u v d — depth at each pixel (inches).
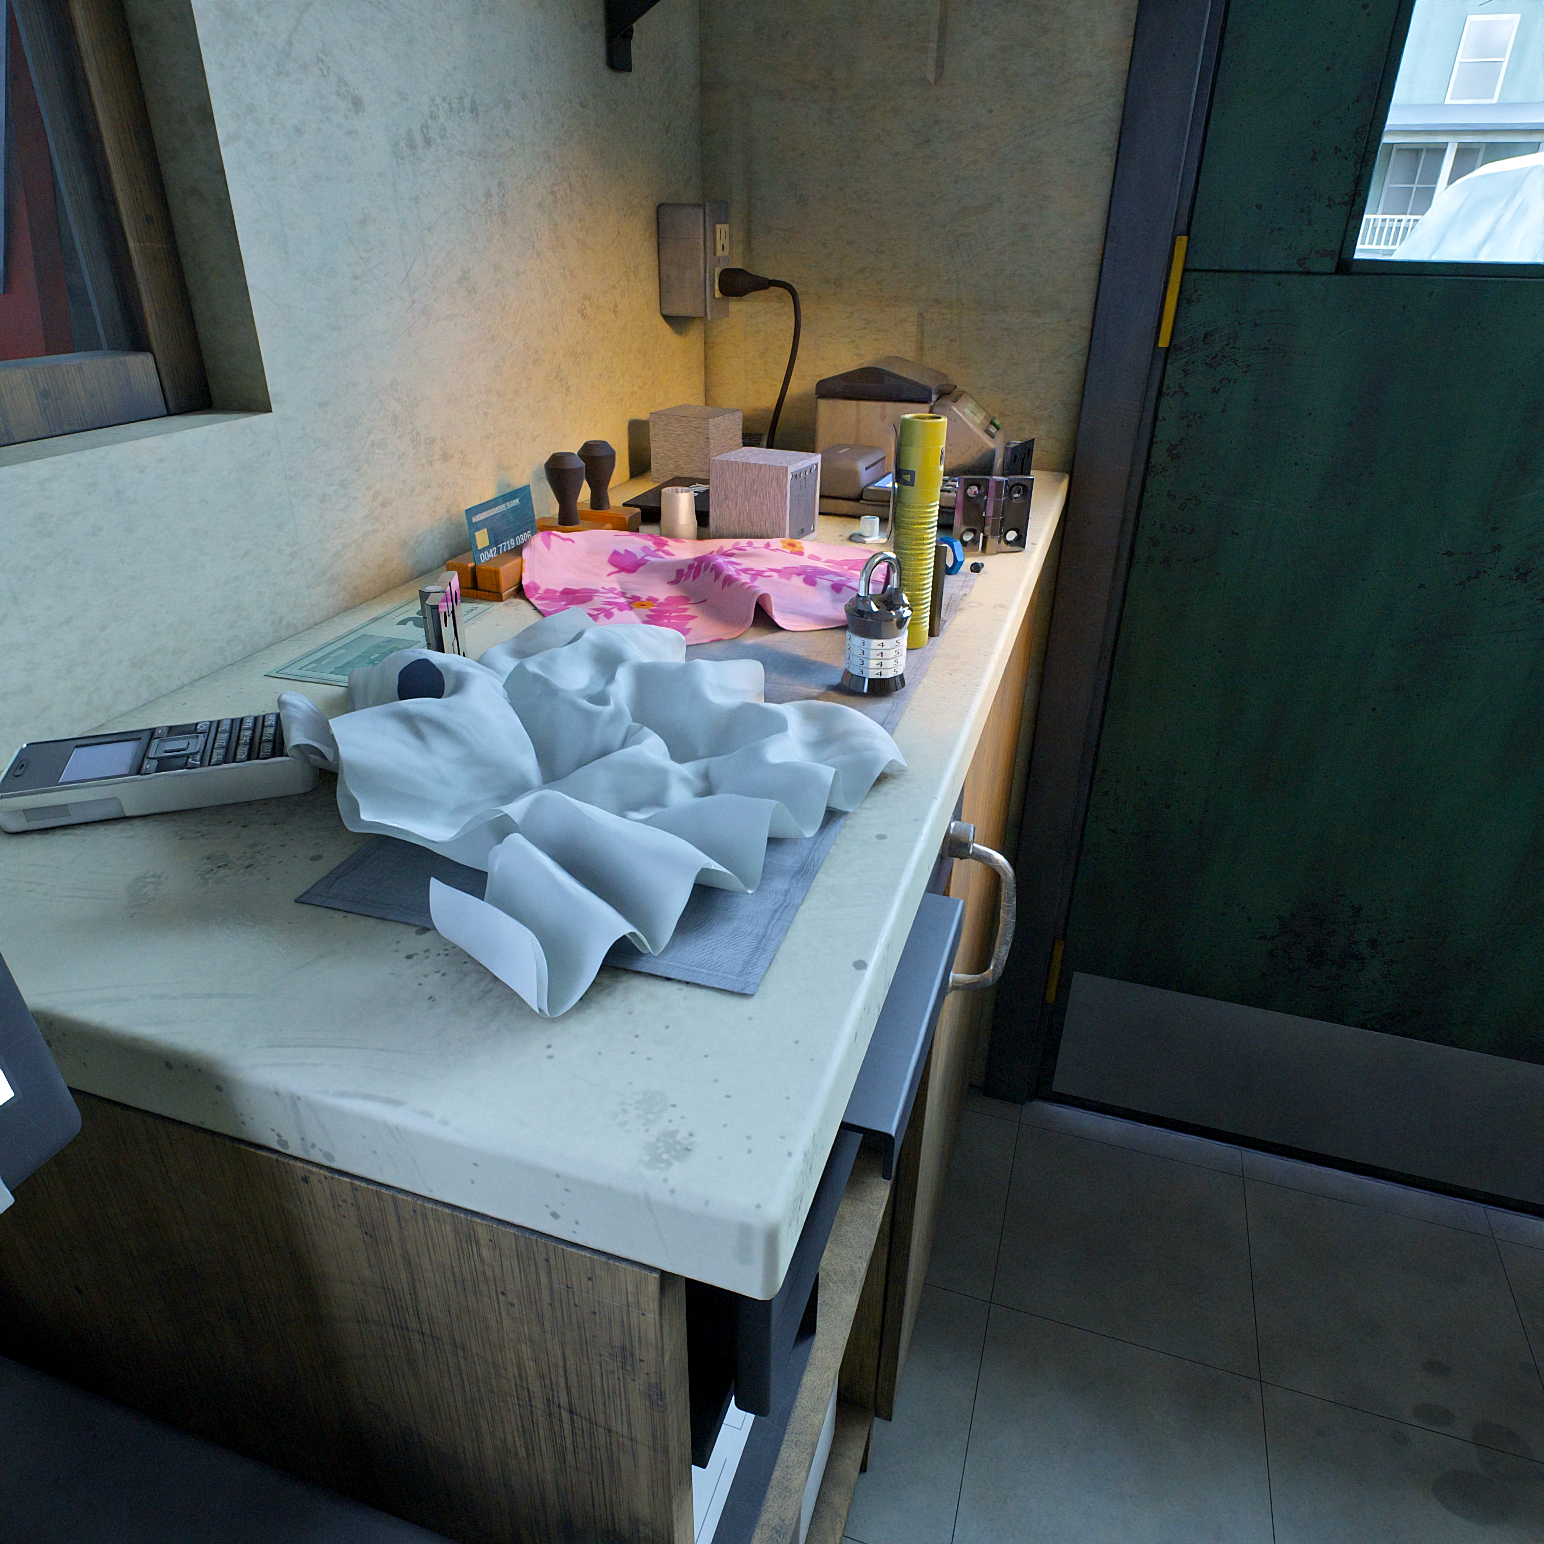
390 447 28.87
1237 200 39.68
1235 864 51.35
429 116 28.26
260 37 22.76
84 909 15.65
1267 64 37.66
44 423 21.25
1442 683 44.84
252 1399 16.67
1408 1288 51.11
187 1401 17.49
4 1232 16.83
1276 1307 50.11
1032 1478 43.08
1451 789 46.63
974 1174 56.90
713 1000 14.02
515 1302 13.05
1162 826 51.67
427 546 31.13
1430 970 50.61
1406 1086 53.66
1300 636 45.80
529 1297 12.90
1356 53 36.77
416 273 28.76
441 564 31.92
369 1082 12.60
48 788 17.42
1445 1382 46.95
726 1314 14.86
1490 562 42.30
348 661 24.48
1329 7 36.46
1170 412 43.55
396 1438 15.69
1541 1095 51.58
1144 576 46.74
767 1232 11.00
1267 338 41.33
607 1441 13.82
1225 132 38.89
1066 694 49.60
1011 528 33.44
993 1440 44.41
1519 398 39.64
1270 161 38.85
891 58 41.18
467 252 30.74
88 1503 14.95
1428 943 50.05
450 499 31.84
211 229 23.14
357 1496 17.03
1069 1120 60.45
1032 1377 46.88
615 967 14.61
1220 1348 48.22
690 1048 13.20
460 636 23.22
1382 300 39.63
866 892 16.35
